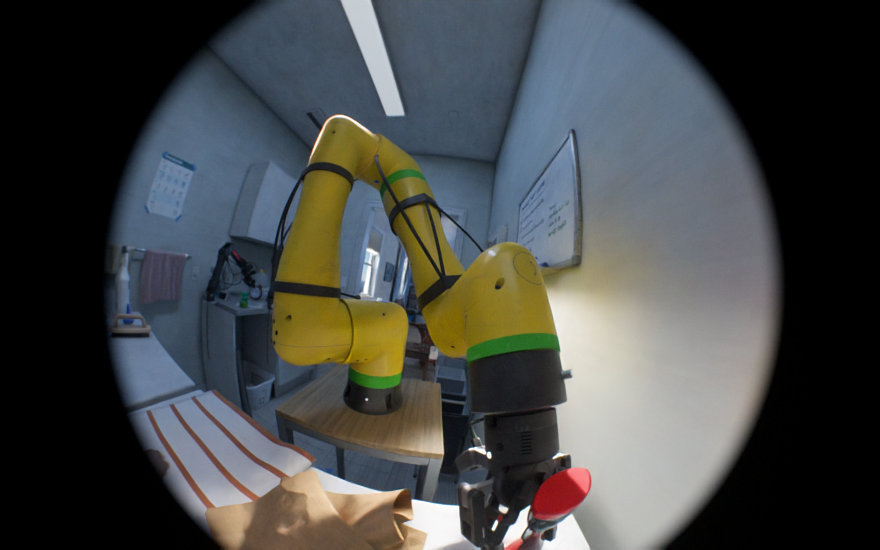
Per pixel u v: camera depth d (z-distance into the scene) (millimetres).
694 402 88
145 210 402
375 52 773
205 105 539
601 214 299
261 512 87
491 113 1316
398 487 918
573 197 392
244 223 1205
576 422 269
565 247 423
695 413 82
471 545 119
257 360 1449
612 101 215
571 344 354
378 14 520
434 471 309
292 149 1663
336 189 325
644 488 94
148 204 415
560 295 437
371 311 399
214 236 1059
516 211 955
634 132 186
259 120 1103
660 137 139
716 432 52
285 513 90
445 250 370
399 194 406
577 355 326
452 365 1953
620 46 134
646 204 189
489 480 136
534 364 160
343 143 320
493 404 157
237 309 986
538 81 602
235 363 967
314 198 302
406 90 1168
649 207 184
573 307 373
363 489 182
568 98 379
